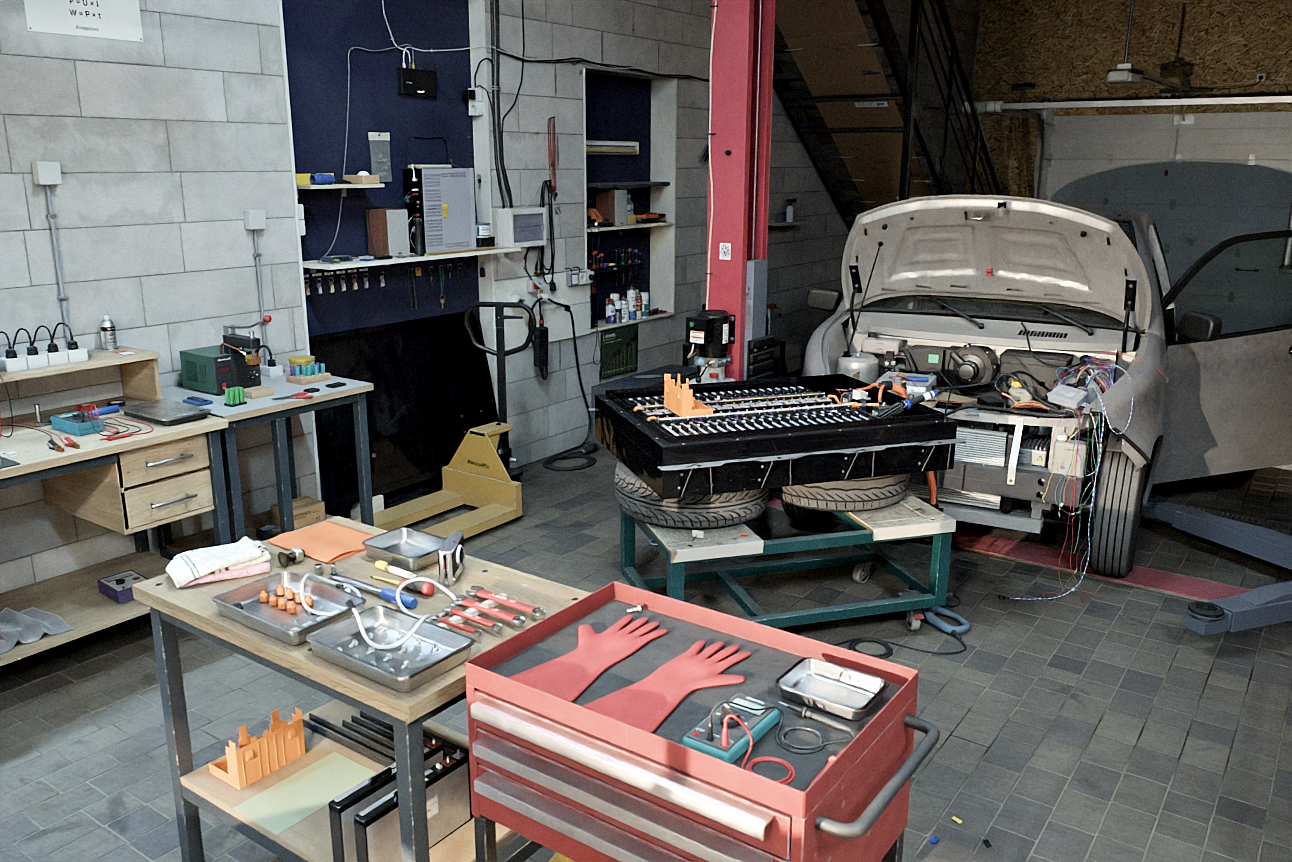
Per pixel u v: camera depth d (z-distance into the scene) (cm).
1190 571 459.1
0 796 294.0
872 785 170.3
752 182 537.3
